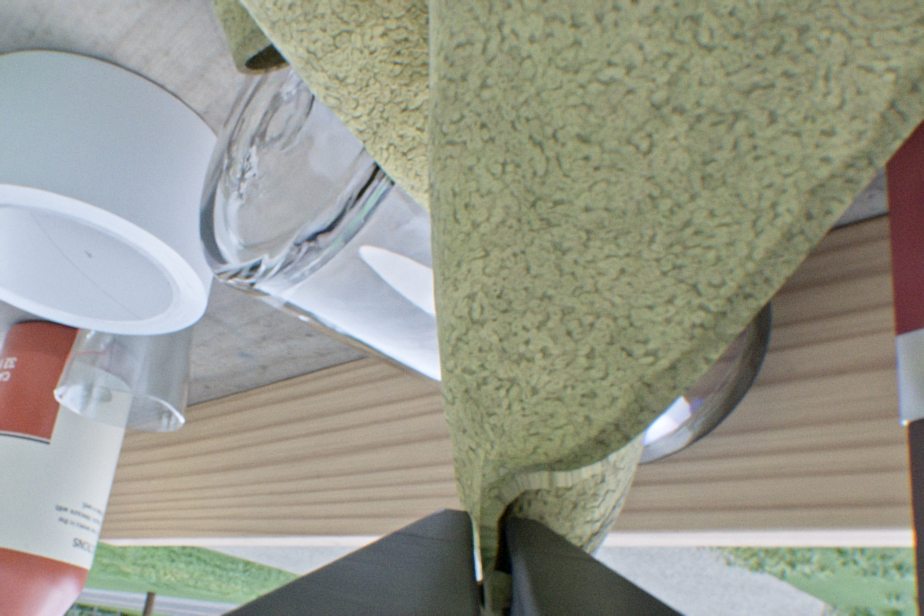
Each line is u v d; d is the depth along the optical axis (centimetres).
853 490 21.8
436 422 35.6
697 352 9.2
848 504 21.8
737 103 9.0
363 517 37.4
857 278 23.4
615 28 9.0
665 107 9.1
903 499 20.8
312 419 43.3
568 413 9.8
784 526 22.9
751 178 9.0
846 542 22.6
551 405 9.9
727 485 24.5
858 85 8.7
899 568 391.4
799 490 22.9
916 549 12.9
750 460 24.2
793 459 23.3
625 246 9.4
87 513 43.9
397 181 14.3
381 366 40.0
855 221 24.1
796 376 23.9
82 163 22.5
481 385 10.4
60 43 23.1
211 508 48.9
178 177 24.2
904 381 13.8
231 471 48.4
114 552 1078.2
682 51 8.9
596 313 9.5
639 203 9.3
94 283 30.9
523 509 10.4
